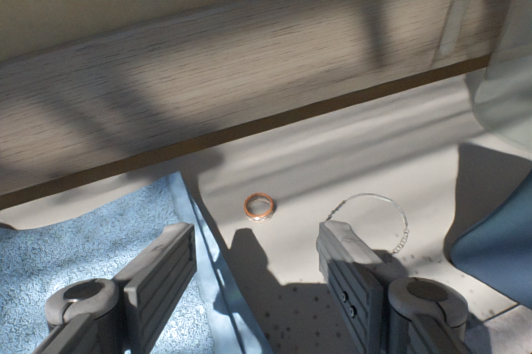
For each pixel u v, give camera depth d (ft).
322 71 0.847
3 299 0.499
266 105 0.880
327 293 0.526
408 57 0.900
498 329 0.436
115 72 0.679
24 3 0.614
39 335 0.488
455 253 0.484
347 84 0.910
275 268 0.573
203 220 0.631
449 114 0.812
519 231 0.366
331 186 0.695
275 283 0.552
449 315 0.188
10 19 0.626
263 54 0.756
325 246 0.382
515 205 0.358
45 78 0.642
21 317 0.501
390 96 0.908
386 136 0.786
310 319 0.499
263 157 0.797
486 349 0.421
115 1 0.666
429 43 0.883
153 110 0.782
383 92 1.131
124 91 0.720
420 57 0.913
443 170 0.680
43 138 0.745
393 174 0.693
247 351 0.442
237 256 0.603
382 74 0.920
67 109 0.709
